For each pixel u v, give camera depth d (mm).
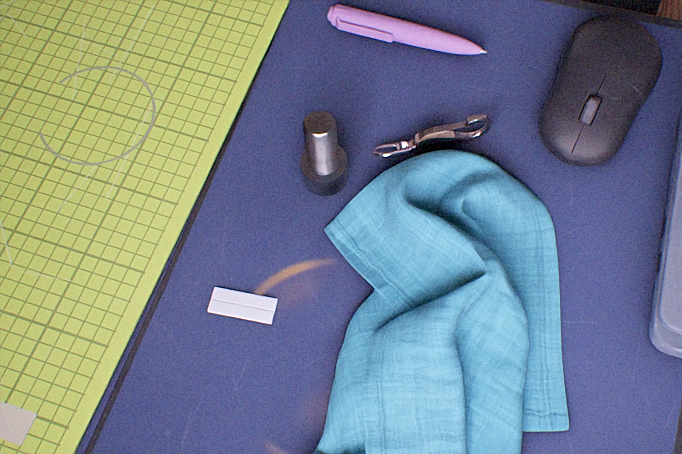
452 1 616
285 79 592
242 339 511
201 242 540
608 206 540
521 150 560
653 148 557
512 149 561
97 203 552
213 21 613
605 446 476
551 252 526
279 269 530
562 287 518
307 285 525
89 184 559
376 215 533
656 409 484
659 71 554
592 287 517
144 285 526
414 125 572
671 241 504
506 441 469
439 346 462
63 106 586
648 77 544
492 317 487
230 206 551
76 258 536
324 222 543
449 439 465
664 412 483
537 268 522
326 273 528
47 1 626
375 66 594
